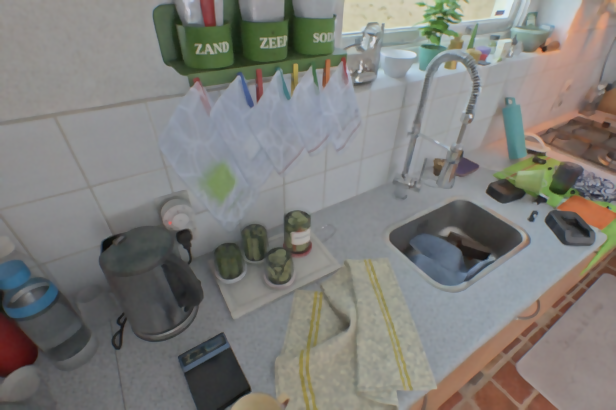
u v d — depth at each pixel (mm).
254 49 624
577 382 1568
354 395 652
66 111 585
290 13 706
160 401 636
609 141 1629
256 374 682
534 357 1661
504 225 1113
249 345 731
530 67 1398
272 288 840
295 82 679
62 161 618
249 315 792
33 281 609
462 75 1163
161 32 595
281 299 831
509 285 890
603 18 1547
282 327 769
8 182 588
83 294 751
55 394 640
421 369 697
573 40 1481
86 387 652
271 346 731
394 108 1057
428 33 1056
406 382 672
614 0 1434
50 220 662
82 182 657
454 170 960
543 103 1666
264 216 994
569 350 1696
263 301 808
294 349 723
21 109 551
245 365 696
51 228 671
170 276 648
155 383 662
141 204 752
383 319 780
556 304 1931
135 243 648
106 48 570
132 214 754
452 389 1254
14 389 641
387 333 750
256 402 578
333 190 1110
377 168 1181
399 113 1084
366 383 656
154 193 756
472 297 854
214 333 752
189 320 759
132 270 602
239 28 665
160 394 646
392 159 1202
